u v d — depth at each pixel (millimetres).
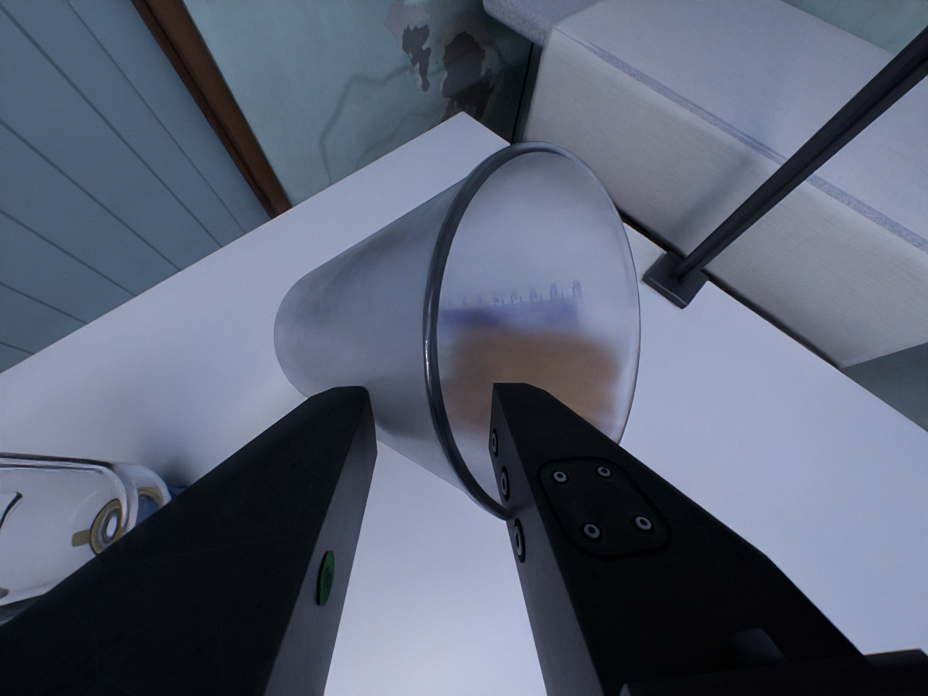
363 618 257
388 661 248
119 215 563
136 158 528
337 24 528
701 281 405
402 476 300
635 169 445
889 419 365
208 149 584
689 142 381
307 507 55
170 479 284
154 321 339
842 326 388
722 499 316
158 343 330
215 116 544
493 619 264
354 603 260
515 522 72
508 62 841
